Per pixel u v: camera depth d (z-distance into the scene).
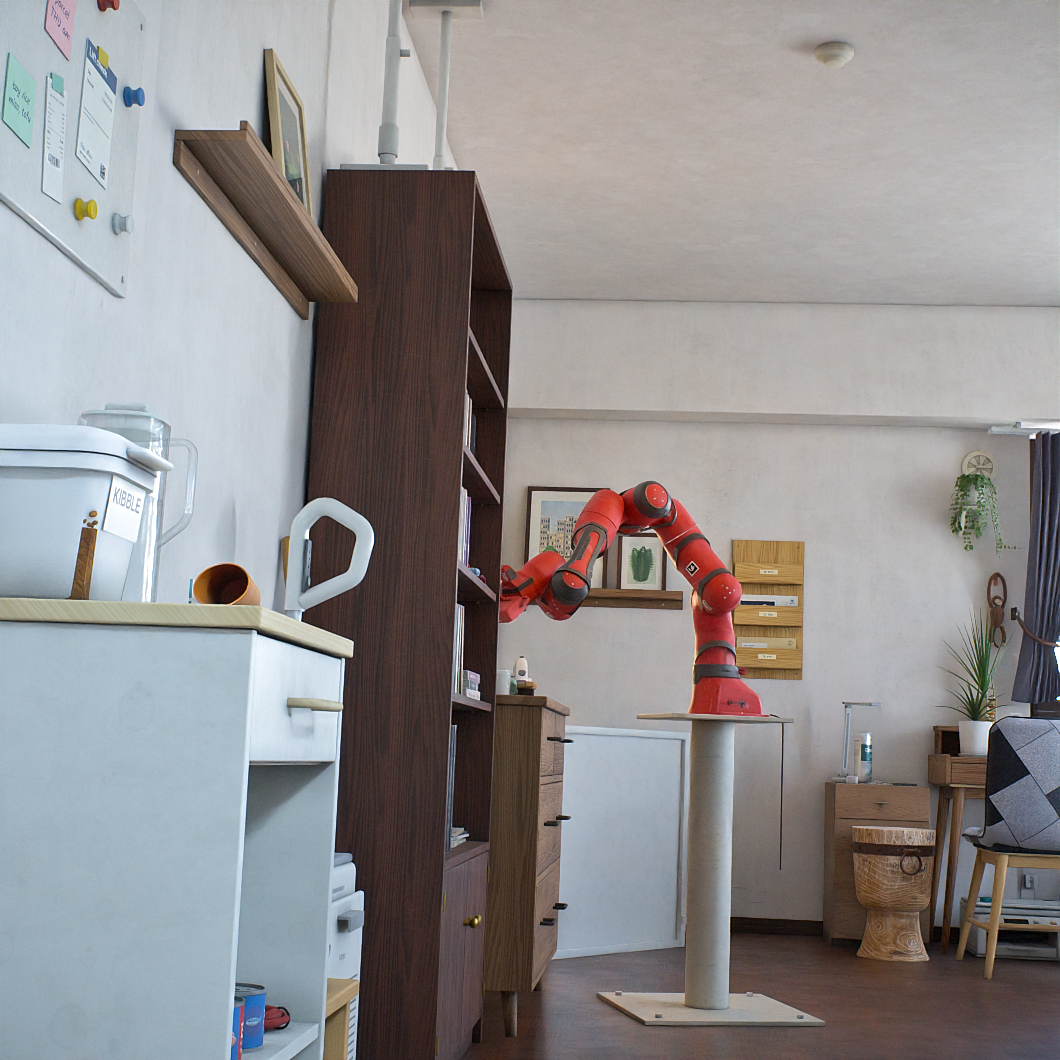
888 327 6.586
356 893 2.464
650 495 4.440
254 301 2.810
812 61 4.357
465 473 3.544
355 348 3.235
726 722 4.474
